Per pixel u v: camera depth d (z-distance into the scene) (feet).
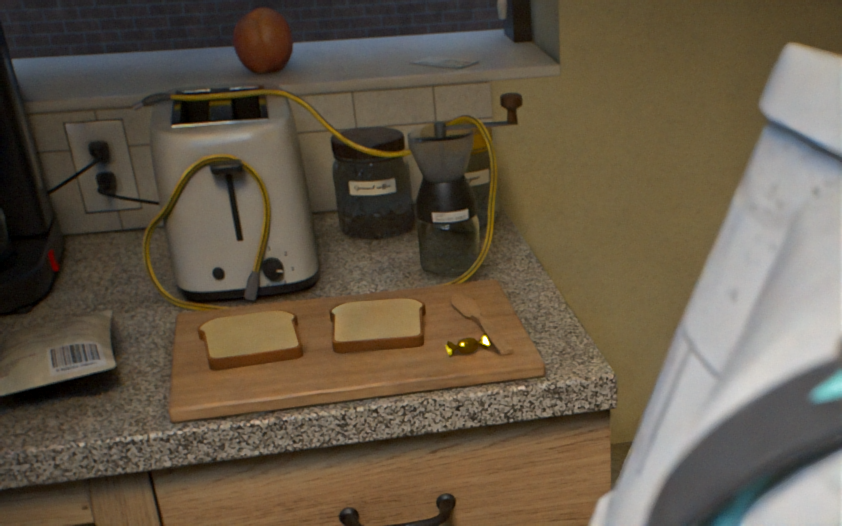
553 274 5.935
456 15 27.094
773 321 0.638
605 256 5.953
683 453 0.590
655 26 5.449
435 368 3.881
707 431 0.580
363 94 5.278
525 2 5.822
